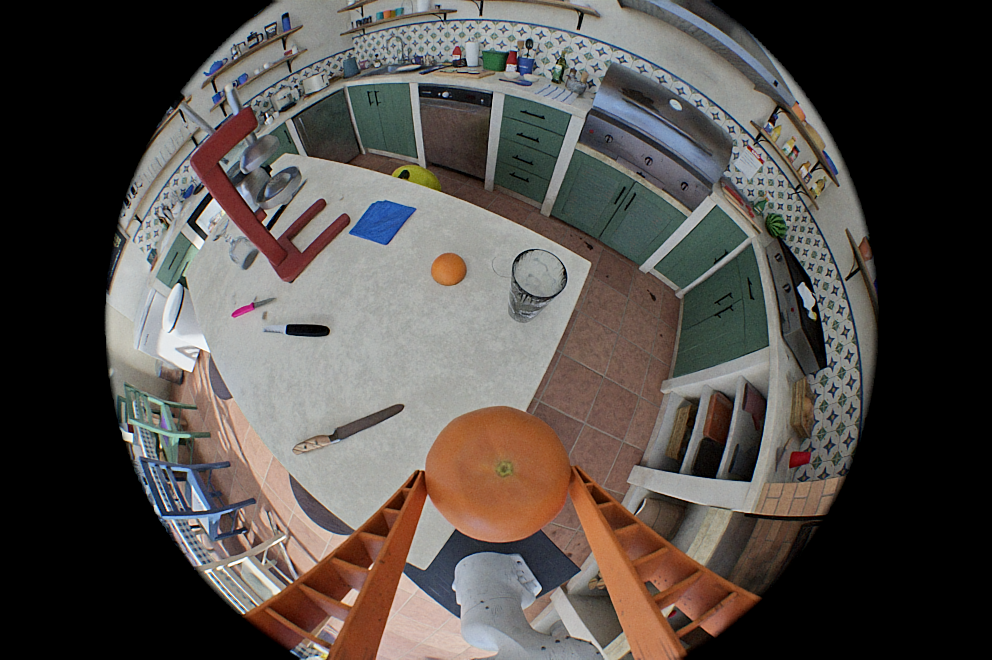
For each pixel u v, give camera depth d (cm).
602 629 36.4
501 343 42.7
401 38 97.8
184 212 53.1
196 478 41.0
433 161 176.1
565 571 34.9
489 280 46.9
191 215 59.4
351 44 103.3
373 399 37.2
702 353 107.5
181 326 60.7
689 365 115.6
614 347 143.6
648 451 116.9
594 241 172.9
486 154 150.7
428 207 52.7
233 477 79.7
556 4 47.4
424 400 38.1
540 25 74.0
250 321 38.7
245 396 32.8
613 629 34.6
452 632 61.2
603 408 129.3
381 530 5.8
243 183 38.0
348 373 38.2
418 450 35.1
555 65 97.6
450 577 33.2
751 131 55.1
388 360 39.9
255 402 32.9
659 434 115.1
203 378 100.2
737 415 65.8
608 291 157.7
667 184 99.0
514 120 116.0
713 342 100.9
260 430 31.1
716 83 47.3
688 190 92.7
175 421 62.2
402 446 35.0
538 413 126.2
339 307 42.3
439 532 29.9
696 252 121.7
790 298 49.9
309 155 139.8
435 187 145.4
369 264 46.1
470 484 7.2
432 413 37.5
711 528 39.7
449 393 39.0
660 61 61.6
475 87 100.6
